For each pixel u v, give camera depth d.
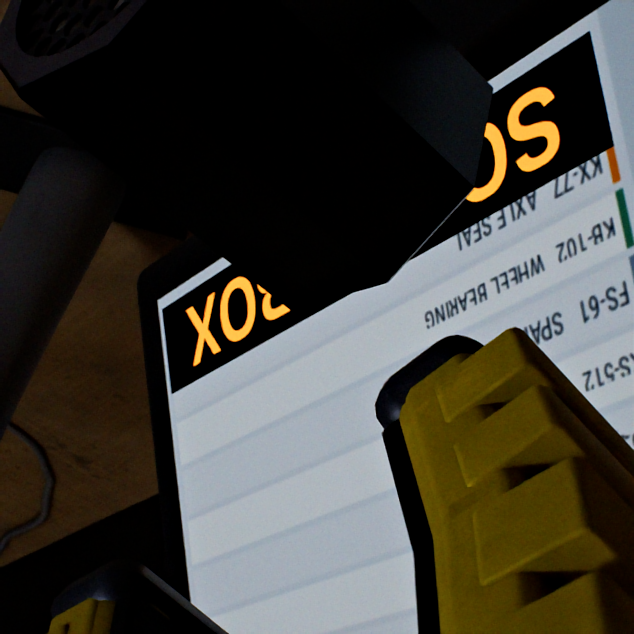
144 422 0.839
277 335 0.430
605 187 0.332
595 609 0.121
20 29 0.285
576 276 0.337
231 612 0.439
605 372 0.328
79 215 0.614
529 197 0.351
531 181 0.350
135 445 0.867
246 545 0.435
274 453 0.427
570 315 0.338
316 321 0.415
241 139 0.268
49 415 0.857
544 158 0.347
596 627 0.119
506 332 0.154
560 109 0.344
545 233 0.346
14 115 0.617
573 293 0.338
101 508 0.957
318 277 0.297
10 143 0.633
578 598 0.123
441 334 0.373
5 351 0.581
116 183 0.629
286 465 0.422
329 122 0.274
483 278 0.362
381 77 0.277
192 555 0.458
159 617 0.175
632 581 0.131
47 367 0.808
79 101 0.265
